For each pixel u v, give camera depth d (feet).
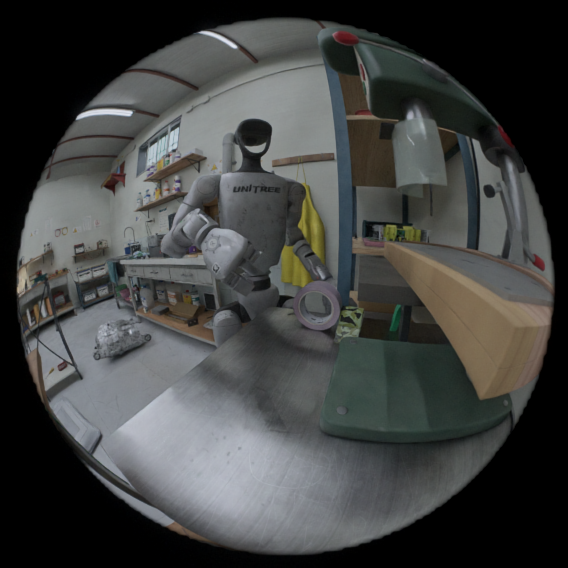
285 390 0.853
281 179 1.693
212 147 4.949
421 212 2.619
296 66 3.094
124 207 7.864
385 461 0.425
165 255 4.398
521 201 0.246
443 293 0.226
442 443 0.396
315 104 3.515
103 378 3.067
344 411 0.604
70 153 3.245
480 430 0.318
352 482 0.375
